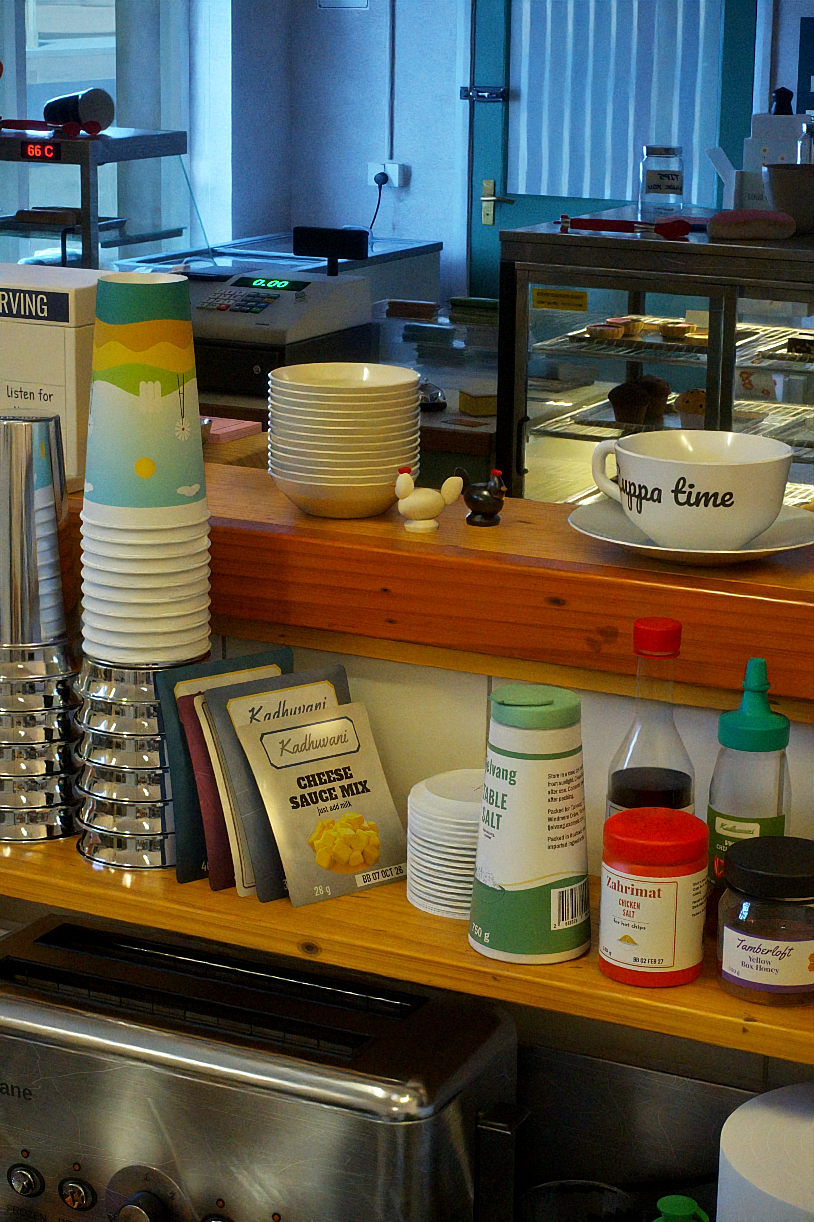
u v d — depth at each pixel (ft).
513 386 15.834
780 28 26.043
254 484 6.524
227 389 17.128
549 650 5.707
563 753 5.268
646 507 5.683
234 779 5.699
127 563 5.696
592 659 5.664
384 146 28.349
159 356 5.617
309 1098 5.357
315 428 6.011
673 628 5.405
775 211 15.420
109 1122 5.604
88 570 5.771
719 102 26.518
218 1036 5.521
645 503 5.681
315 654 6.092
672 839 5.151
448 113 27.914
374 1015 5.644
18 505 5.867
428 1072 5.366
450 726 5.967
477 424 16.177
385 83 28.179
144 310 5.591
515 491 15.966
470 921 5.426
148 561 5.694
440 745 5.990
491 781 5.315
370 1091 5.305
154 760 5.792
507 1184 5.735
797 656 5.442
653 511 5.672
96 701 5.774
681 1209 4.296
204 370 17.131
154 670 5.751
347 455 6.017
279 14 28.284
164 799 5.815
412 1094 5.300
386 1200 5.329
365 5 28.064
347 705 5.901
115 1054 5.558
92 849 5.902
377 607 5.884
